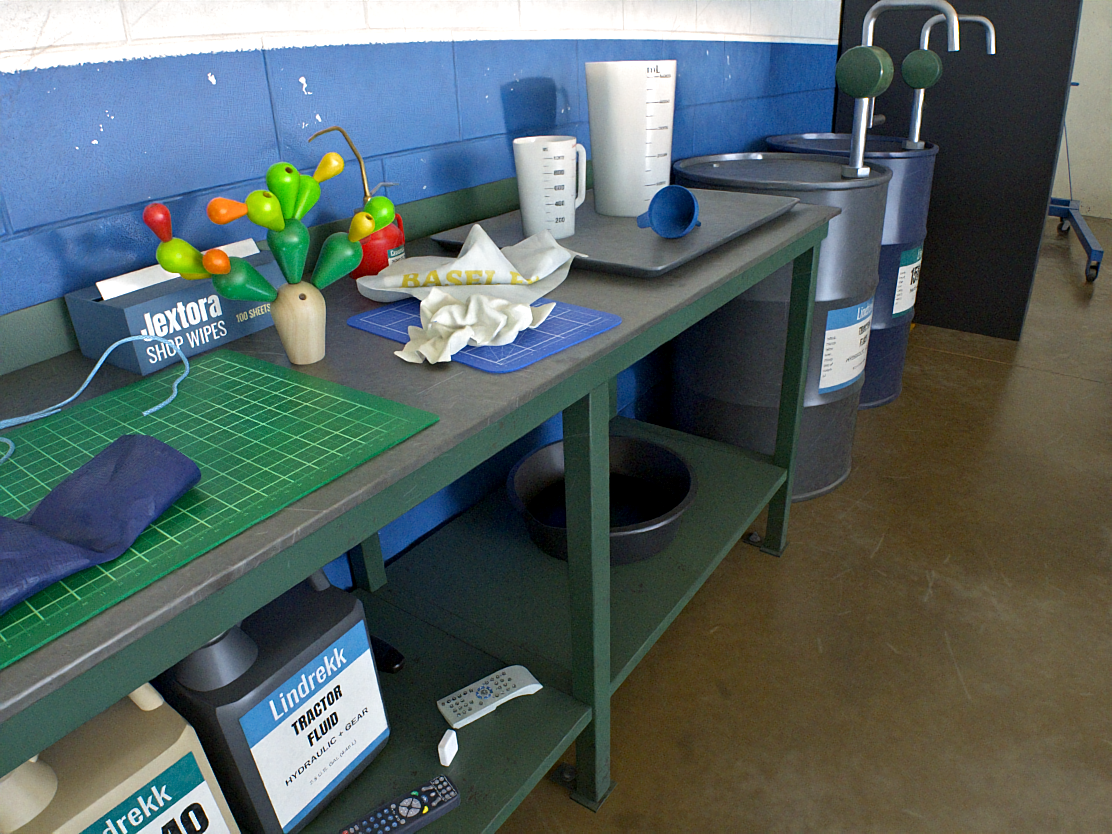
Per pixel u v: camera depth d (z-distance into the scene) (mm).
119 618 447
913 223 2331
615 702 1466
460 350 834
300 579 580
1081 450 2261
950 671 1481
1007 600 1661
